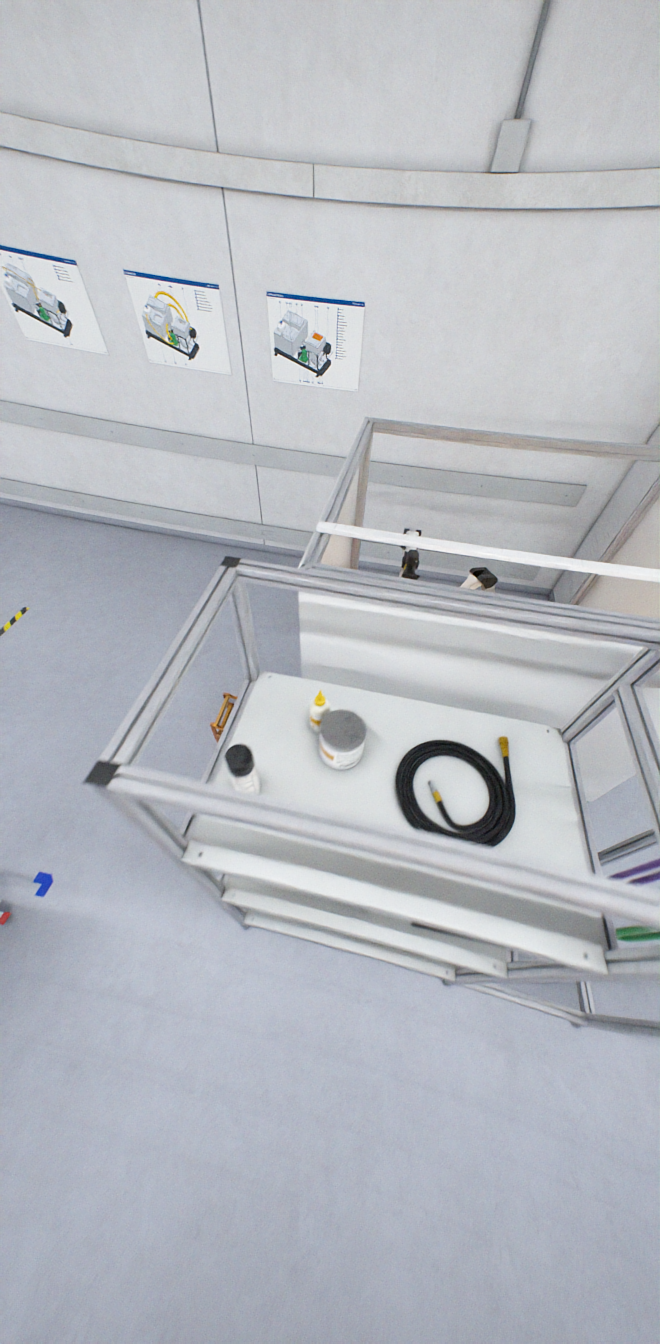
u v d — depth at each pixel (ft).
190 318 8.878
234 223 7.741
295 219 7.530
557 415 8.799
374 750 3.827
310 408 9.627
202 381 9.718
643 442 8.901
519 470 9.717
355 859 3.230
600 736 4.525
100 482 12.451
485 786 3.647
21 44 7.099
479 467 9.833
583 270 7.305
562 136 6.485
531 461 9.529
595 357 8.047
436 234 7.306
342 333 8.481
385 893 3.093
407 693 4.712
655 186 6.547
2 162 8.015
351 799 3.528
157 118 7.172
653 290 7.351
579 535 10.612
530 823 3.461
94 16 6.743
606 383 8.294
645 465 8.740
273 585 3.212
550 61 6.146
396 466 10.133
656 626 2.897
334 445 10.128
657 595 5.225
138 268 8.517
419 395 8.993
